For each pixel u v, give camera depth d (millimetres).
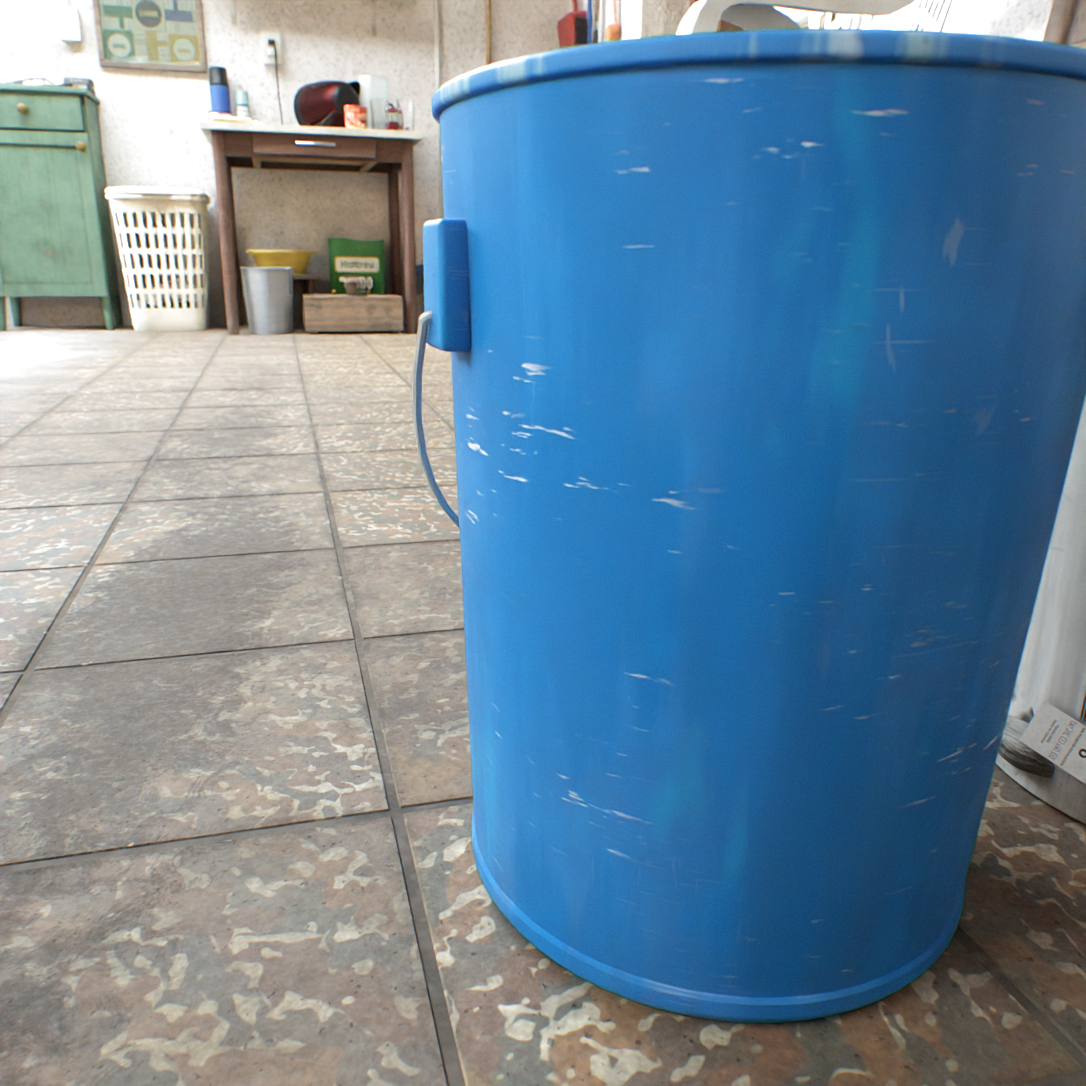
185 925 424
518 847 403
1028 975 402
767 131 258
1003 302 280
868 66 249
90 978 392
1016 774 549
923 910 378
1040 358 297
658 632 322
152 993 385
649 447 301
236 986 390
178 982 391
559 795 371
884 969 378
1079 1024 376
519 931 416
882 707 324
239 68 3611
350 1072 349
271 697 645
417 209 3966
